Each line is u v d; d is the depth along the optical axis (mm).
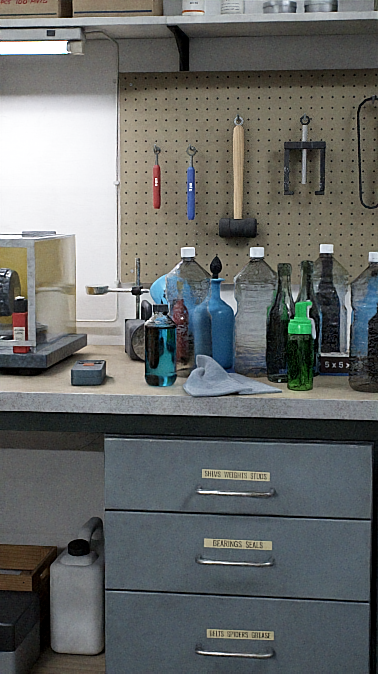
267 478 2210
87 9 2688
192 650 2270
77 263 2964
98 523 2776
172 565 2256
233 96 2837
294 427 2213
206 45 2858
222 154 2857
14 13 2713
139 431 2255
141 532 2257
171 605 2266
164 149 2875
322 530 2208
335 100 2805
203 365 2343
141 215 2901
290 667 2247
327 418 2154
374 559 2876
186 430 2242
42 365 2412
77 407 2217
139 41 2879
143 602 2273
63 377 2411
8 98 2940
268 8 2677
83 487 3030
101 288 2839
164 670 2283
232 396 2178
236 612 2249
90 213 2945
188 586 2256
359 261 2841
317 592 2223
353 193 2825
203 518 2237
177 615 2266
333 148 2819
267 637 2246
